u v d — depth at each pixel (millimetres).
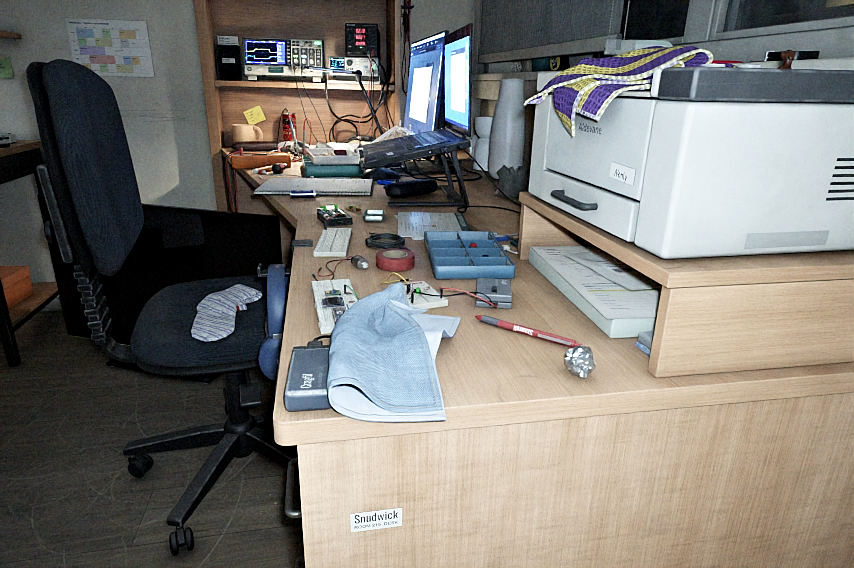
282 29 2317
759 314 566
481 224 1177
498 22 2179
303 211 1255
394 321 643
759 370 590
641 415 558
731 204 549
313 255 941
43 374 1996
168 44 2274
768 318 570
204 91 2254
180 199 2483
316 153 1895
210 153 2443
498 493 556
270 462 1563
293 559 1250
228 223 1821
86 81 1143
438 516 551
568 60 1852
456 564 577
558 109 706
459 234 1032
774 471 621
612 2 1350
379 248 989
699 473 600
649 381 562
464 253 937
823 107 536
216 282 1522
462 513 555
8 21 2149
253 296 1443
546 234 934
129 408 1803
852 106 543
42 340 2249
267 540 1300
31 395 1865
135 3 2206
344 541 539
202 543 1288
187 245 1895
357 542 542
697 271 535
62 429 1690
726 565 659
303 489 509
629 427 560
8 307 2141
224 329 1219
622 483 584
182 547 1276
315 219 1185
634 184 594
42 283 2409
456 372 570
